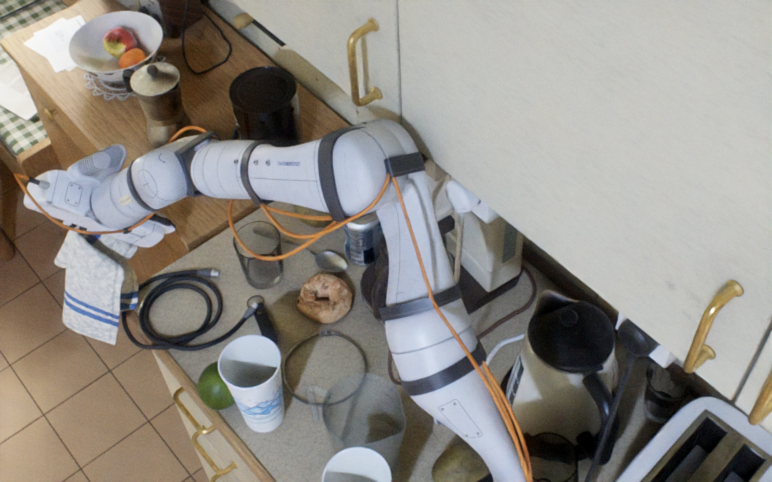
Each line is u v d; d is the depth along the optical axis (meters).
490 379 0.984
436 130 0.988
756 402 0.749
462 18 0.843
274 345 1.352
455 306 0.987
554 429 1.342
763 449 1.192
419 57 0.936
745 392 0.812
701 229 0.743
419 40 0.919
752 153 0.657
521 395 1.345
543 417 1.333
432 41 0.902
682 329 0.835
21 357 2.593
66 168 2.412
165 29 2.080
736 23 0.607
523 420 1.370
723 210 0.711
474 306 1.546
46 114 2.082
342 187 0.951
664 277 0.815
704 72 0.651
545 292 1.331
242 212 1.782
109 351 2.597
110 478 2.356
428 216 1.001
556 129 0.822
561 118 0.808
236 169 1.070
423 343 0.971
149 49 2.035
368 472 1.288
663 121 0.710
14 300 2.716
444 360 0.972
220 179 1.092
